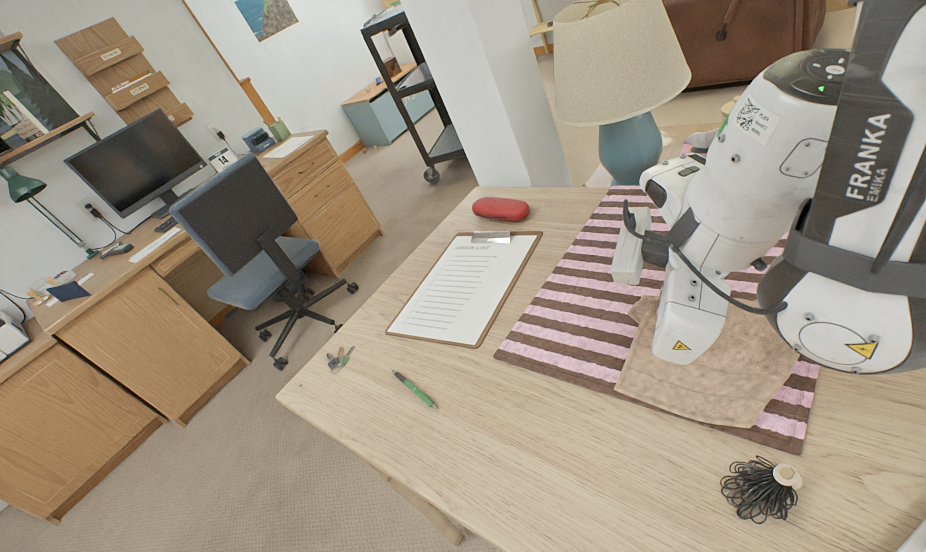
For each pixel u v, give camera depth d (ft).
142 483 6.578
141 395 6.640
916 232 0.724
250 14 11.932
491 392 2.277
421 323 2.878
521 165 3.781
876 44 0.642
